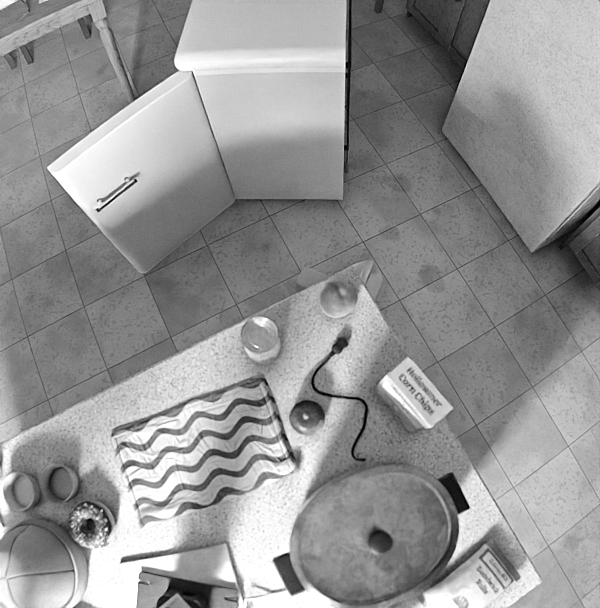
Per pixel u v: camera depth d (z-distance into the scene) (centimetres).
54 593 74.1
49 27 173.6
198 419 100.3
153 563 87.5
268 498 95.9
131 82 245.9
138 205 171.8
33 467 92.7
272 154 188.8
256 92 155.7
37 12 165.8
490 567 89.1
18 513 88.4
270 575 89.9
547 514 181.8
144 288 204.6
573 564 174.0
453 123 228.4
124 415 99.4
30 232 209.6
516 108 183.5
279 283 210.2
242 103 160.7
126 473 94.4
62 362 189.5
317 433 101.7
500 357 205.5
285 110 164.6
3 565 70.1
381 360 108.6
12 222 210.7
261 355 97.8
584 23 133.2
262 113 165.9
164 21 265.2
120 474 94.7
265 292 208.3
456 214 229.2
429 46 270.2
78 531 85.3
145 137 150.2
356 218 224.3
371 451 101.2
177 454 97.2
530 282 219.4
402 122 246.8
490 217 230.2
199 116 162.3
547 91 163.7
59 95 240.5
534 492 185.0
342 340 107.9
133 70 249.2
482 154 219.5
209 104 160.4
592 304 217.9
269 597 88.2
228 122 169.9
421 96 254.6
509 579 89.3
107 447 96.5
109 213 162.6
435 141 244.0
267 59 142.5
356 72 257.5
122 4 270.4
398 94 253.8
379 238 221.5
